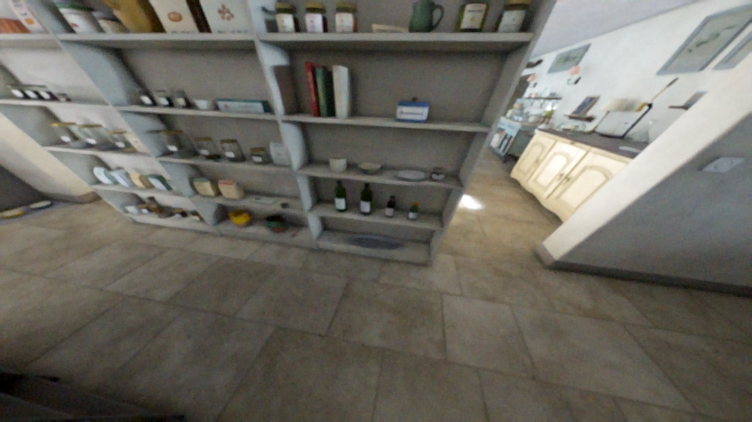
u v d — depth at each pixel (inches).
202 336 39.35
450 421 30.22
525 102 180.18
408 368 35.90
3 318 41.03
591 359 38.18
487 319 44.39
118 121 48.62
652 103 75.68
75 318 41.52
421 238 59.25
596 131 97.34
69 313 42.38
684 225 41.47
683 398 33.56
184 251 59.46
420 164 42.37
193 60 35.90
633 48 92.59
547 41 130.33
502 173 131.91
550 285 53.13
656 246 46.39
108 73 36.56
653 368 37.23
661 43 81.56
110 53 36.33
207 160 45.24
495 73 29.74
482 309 46.45
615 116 94.59
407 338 40.32
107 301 45.00
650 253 48.12
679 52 74.43
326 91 30.82
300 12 28.82
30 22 31.74
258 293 48.08
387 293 49.29
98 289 47.66
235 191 52.23
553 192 85.18
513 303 48.09
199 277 51.52
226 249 60.82
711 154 32.04
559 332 42.43
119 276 50.94
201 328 40.65
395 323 42.89
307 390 32.78
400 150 40.96
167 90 40.78
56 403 27.08
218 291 48.16
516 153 154.25
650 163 38.36
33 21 31.58
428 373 35.36
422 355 37.78
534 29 21.88
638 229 44.07
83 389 31.96
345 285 50.93
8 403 19.11
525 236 71.87
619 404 32.59
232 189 51.54
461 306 46.93
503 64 28.88
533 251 64.94
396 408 31.27
